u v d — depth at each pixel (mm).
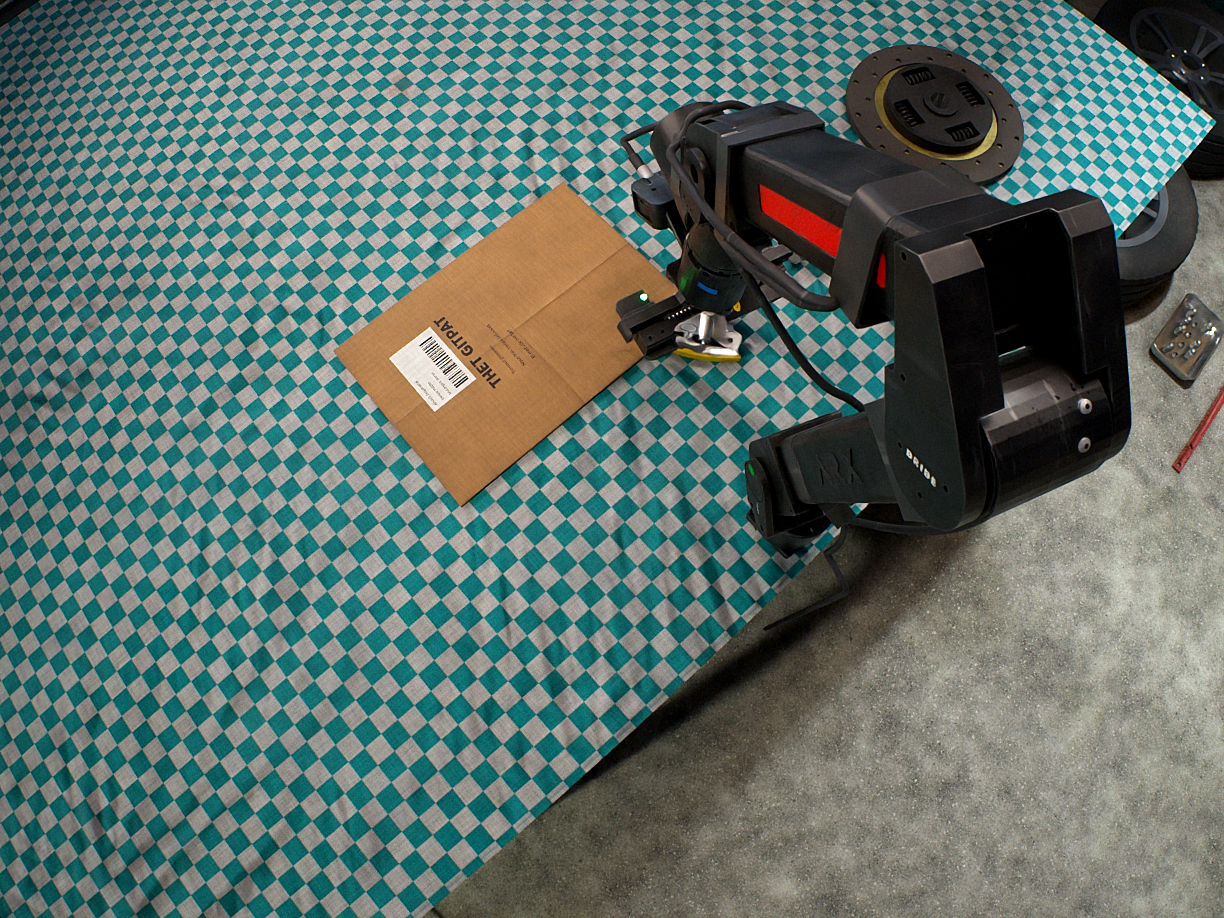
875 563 1523
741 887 1326
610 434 669
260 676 601
